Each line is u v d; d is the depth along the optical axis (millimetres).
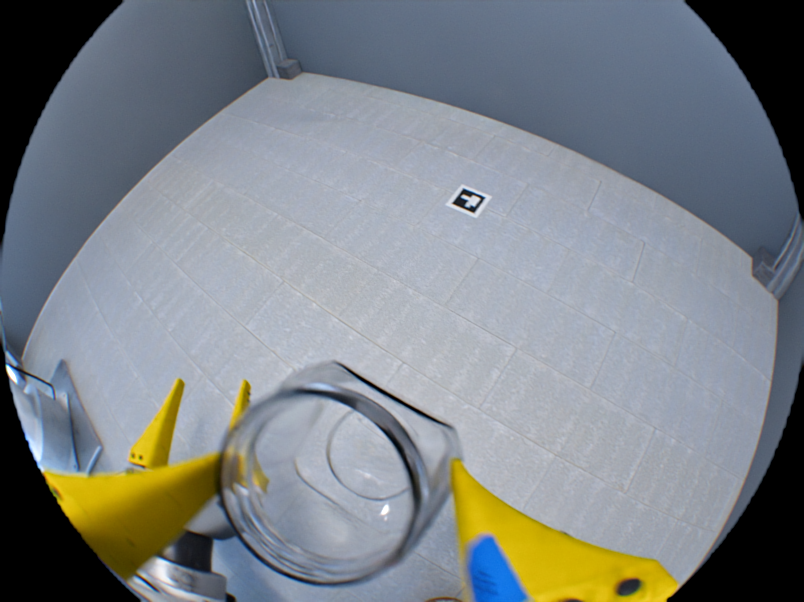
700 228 409
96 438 331
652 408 308
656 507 255
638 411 309
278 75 699
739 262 374
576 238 417
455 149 513
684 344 334
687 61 262
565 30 349
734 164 310
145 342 404
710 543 200
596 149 466
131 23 357
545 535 54
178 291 438
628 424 305
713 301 353
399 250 432
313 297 411
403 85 594
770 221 304
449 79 529
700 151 343
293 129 585
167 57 487
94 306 446
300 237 457
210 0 474
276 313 406
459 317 382
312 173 517
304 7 540
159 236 497
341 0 491
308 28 585
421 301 396
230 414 350
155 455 232
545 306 378
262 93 680
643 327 352
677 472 268
